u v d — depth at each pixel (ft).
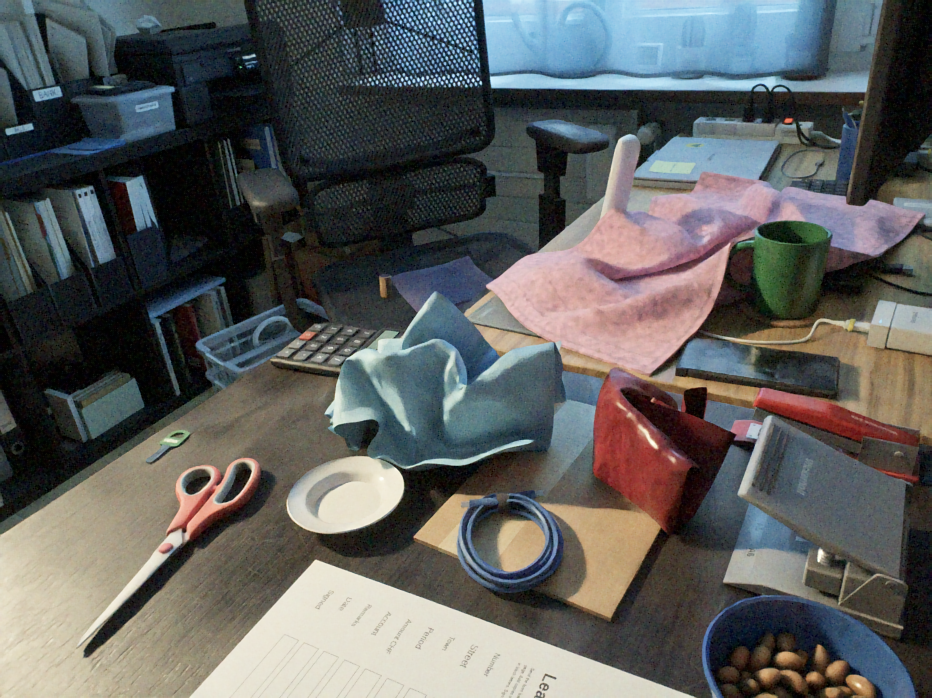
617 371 2.173
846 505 1.654
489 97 5.337
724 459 2.130
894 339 2.567
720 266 2.828
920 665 1.505
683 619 1.646
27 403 6.132
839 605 1.599
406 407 2.170
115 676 1.627
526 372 2.134
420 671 1.574
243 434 2.432
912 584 1.686
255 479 2.157
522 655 1.591
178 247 7.524
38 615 1.802
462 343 2.435
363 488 2.110
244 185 4.277
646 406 1.982
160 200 7.716
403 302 4.730
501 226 7.110
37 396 6.025
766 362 2.520
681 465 1.755
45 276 6.112
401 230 5.553
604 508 1.964
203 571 1.889
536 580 1.724
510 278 3.309
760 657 1.428
